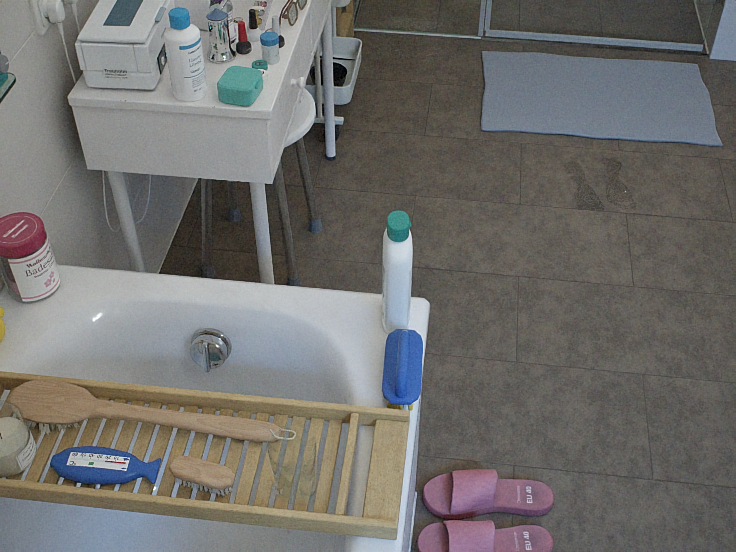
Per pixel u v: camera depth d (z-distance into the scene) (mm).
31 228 1540
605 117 2999
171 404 1432
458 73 3195
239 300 1605
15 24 1601
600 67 3210
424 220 2644
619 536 1929
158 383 1701
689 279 2475
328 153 2825
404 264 1434
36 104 1709
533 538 1895
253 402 1407
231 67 1729
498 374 2241
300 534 1718
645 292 2440
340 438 1515
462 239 2587
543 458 2068
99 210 2056
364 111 3031
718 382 2223
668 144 2906
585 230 2615
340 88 2780
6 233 1531
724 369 2252
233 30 1849
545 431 2121
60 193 1848
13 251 1513
